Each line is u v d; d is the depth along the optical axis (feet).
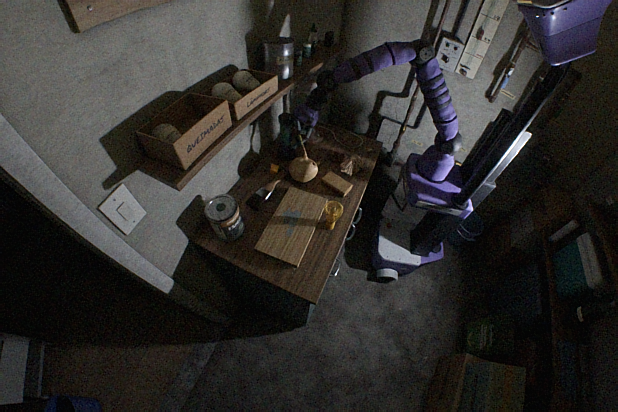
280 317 4.525
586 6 0.732
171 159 1.309
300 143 2.696
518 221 4.849
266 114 2.883
